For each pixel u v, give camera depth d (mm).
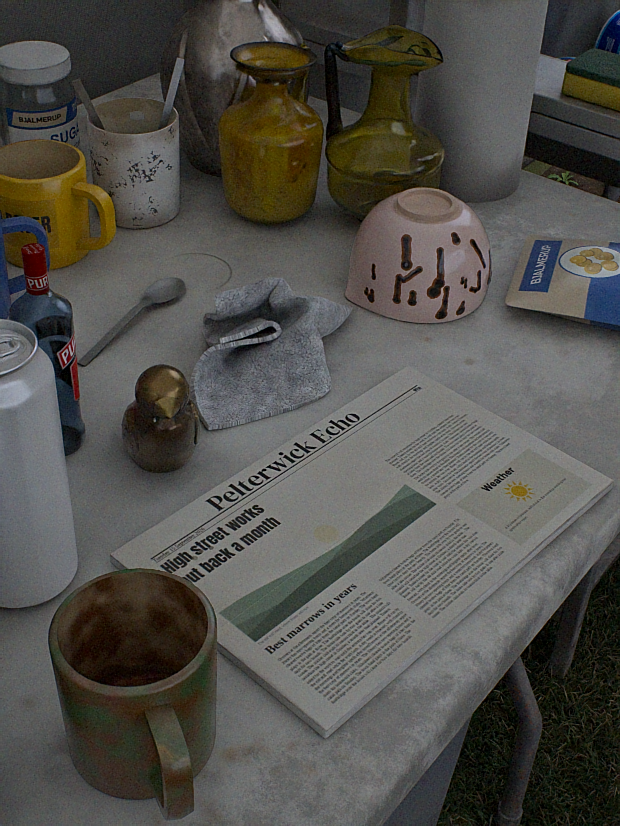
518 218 1085
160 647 619
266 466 777
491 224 1073
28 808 576
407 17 1225
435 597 688
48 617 675
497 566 711
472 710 669
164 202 1034
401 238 909
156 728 524
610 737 1503
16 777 590
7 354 597
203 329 908
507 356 904
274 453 788
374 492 760
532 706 1262
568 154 1307
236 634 660
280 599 682
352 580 697
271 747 610
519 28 1005
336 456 788
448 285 915
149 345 898
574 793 1433
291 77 967
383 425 817
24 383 589
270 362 853
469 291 928
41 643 659
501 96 1041
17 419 591
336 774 598
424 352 904
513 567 711
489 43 1008
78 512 746
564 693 1559
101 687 526
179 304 945
